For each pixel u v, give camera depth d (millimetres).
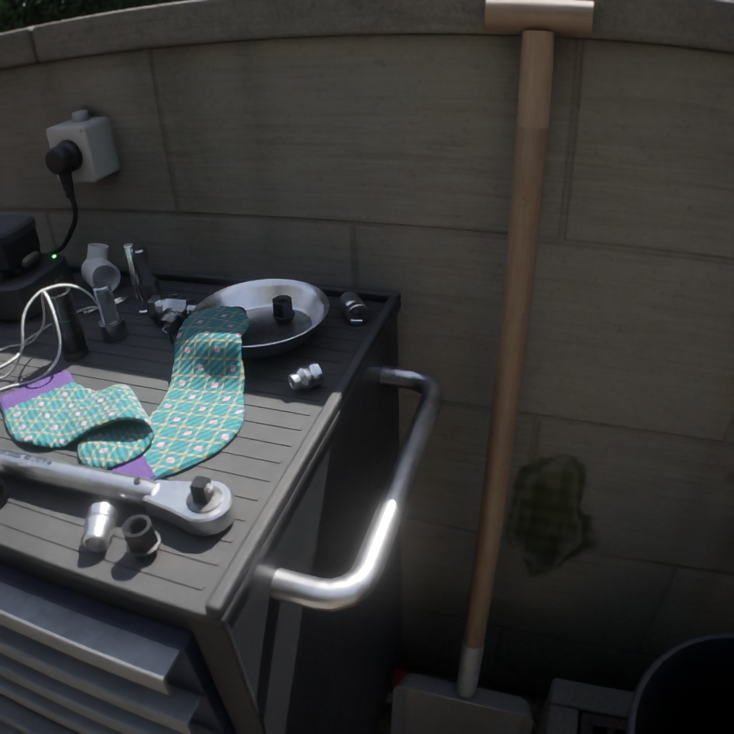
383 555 489
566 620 1038
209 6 636
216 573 416
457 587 1075
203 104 719
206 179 777
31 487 492
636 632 1003
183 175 784
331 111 678
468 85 618
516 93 607
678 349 704
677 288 665
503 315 667
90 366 646
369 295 730
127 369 636
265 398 583
